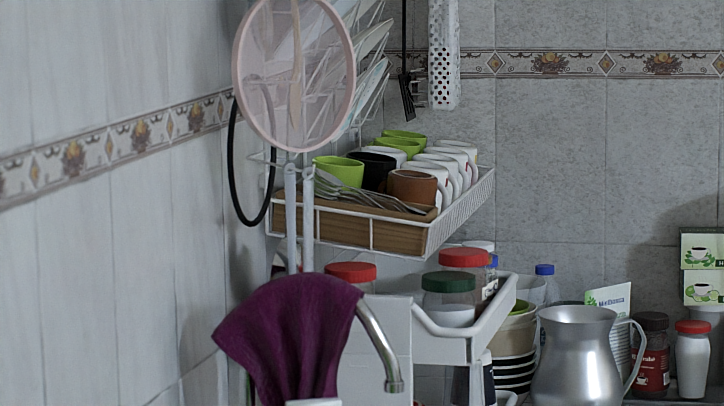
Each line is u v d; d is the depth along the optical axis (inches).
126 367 75.65
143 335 77.68
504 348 105.95
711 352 116.21
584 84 115.23
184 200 82.86
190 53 83.19
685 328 109.29
